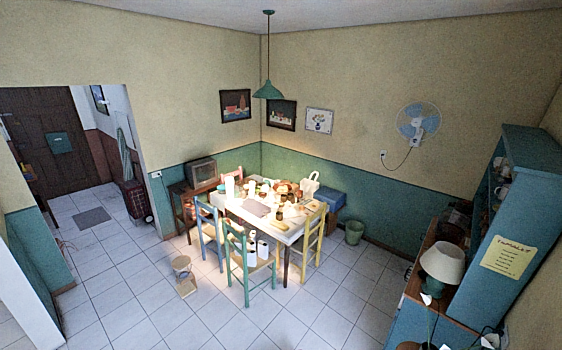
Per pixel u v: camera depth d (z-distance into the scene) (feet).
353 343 6.722
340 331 7.021
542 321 2.935
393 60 7.904
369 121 9.064
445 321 4.663
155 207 9.633
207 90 9.901
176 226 10.522
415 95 7.802
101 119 12.766
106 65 7.062
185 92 9.191
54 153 12.597
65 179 13.607
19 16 5.543
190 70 9.088
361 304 7.854
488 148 7.000
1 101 10.911
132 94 7.812
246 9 6.493
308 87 10.356
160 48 8.056
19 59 5.733
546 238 3.305
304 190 11.376
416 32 7.266
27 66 5.865
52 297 7.527
